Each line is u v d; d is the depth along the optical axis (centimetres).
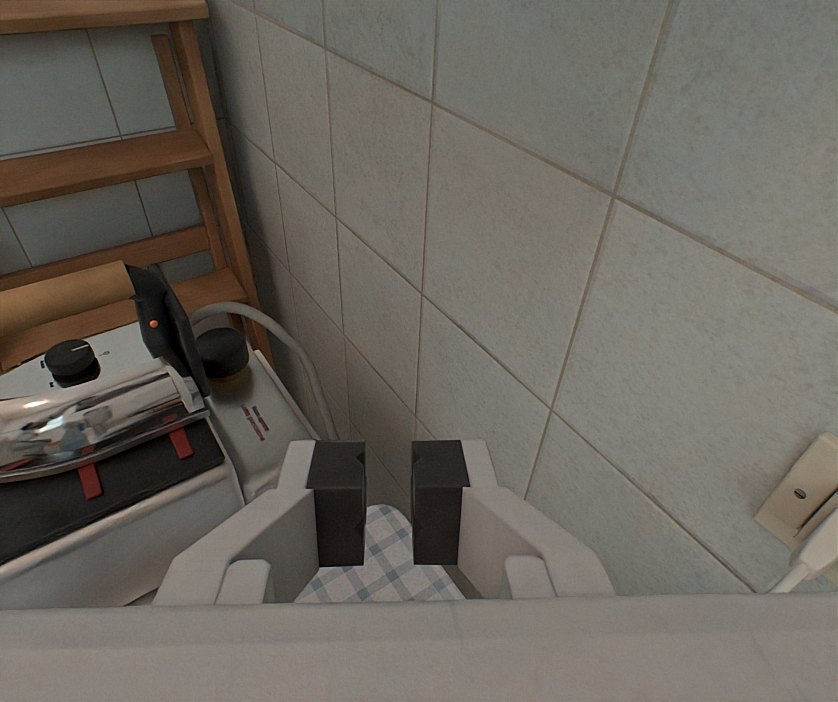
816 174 25.2
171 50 82.6
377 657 5.4
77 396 41.2
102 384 42.1
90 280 39.5
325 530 9.6
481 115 42.2
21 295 37.6
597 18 31.4
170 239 95.8
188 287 98.3
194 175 92.6
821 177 25.1
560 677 5.3
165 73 83.5
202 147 85.5
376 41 50.3
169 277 108.9
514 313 47.7
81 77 82.4
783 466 31.7
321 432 118.9
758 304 29.5
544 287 43.3
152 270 45.9
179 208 102.2
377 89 53.0
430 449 10.3
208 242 99.9
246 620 5.8
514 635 5.7
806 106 24.6
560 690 5.2
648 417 39.0
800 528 31.6
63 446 41.4
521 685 5.2
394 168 55.6
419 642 5.6
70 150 80.2
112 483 42.5
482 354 54.3
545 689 5.2
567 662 5.4
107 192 93.5
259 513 8.5
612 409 41.8
